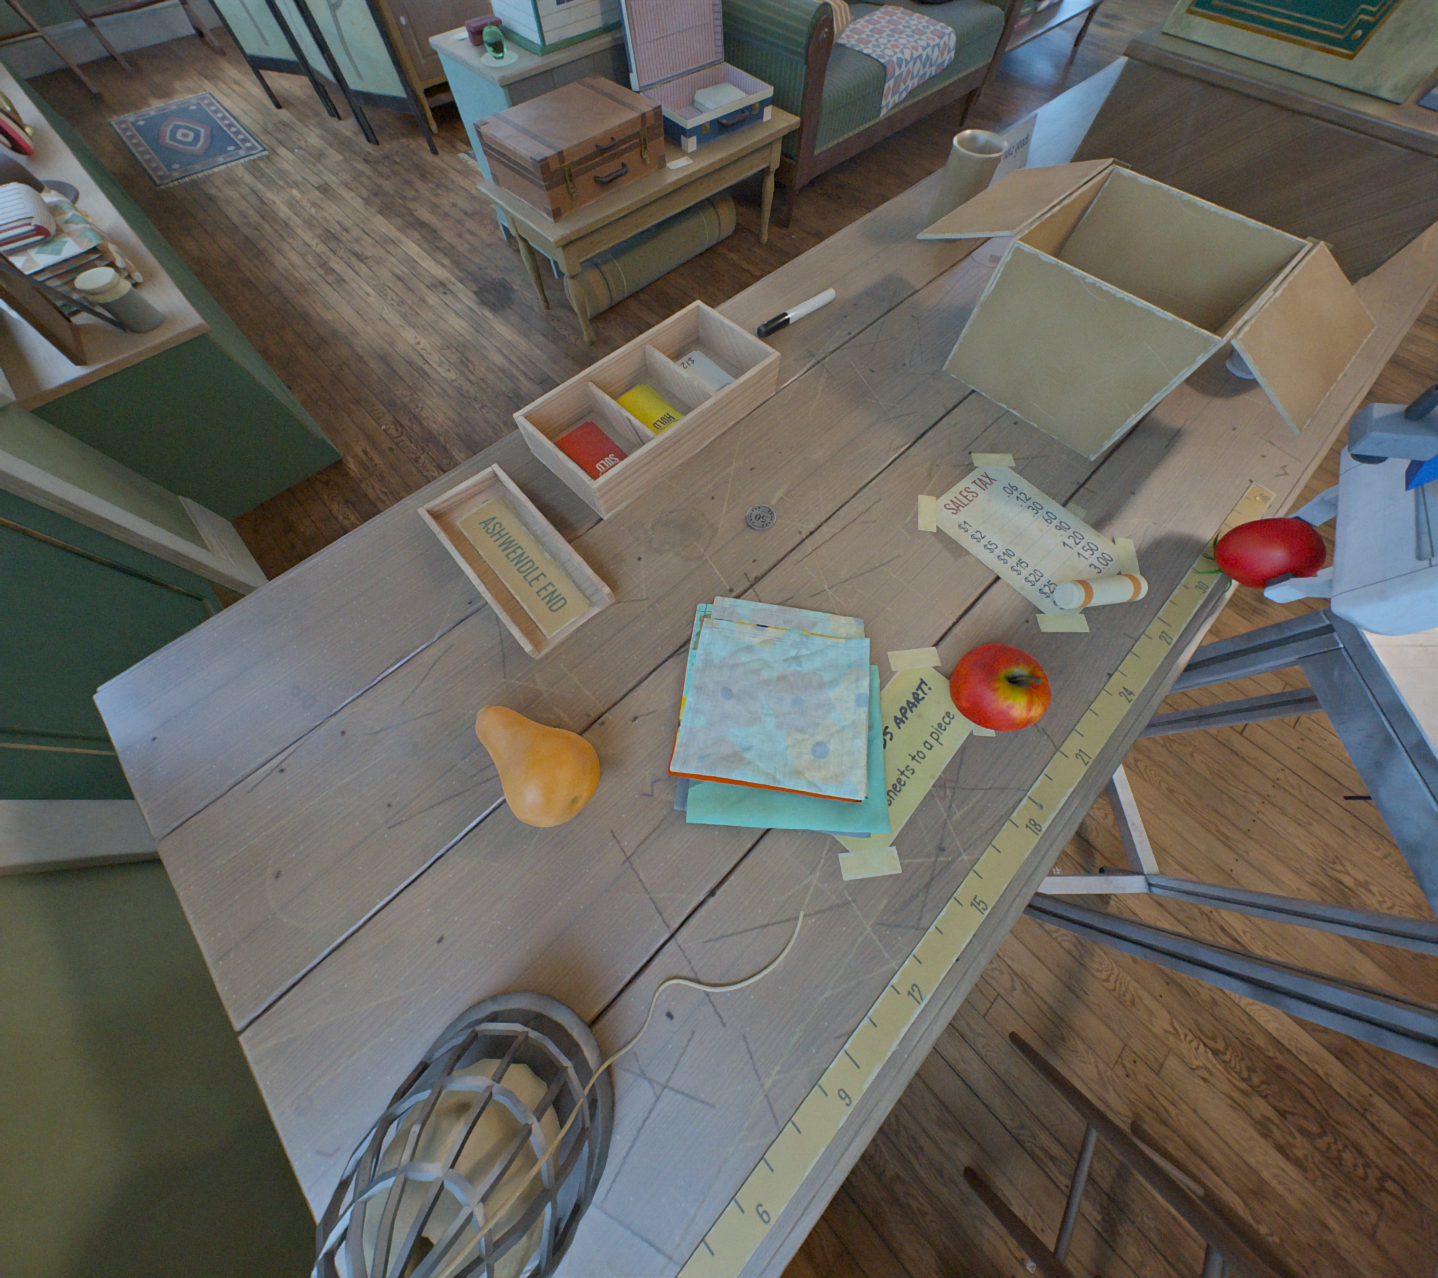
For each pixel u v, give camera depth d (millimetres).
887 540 427
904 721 359
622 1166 260
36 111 1637
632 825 330
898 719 359
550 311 1972
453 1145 194
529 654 365
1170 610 397
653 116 1491
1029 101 2754
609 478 394
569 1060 253
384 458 1646
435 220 2244
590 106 1479
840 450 470
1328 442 482
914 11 2136
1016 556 419
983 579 410
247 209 2280
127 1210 388
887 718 360
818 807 323
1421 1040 367
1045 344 428
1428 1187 909
